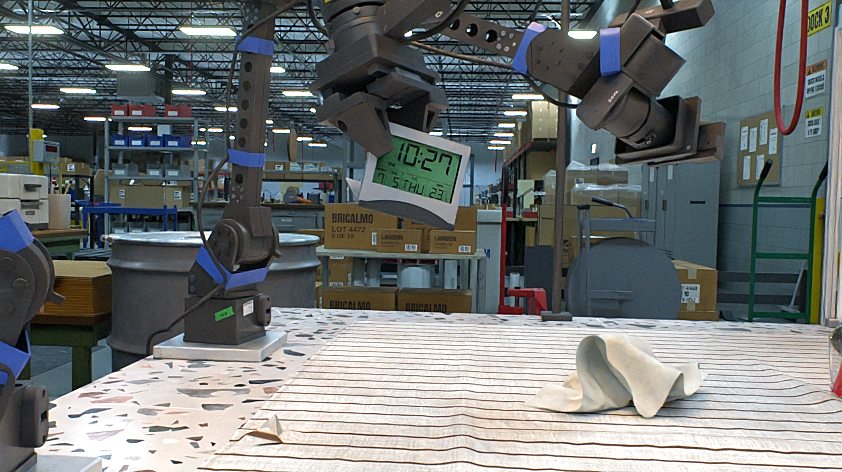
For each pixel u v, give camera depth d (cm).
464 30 96.0
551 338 136.7
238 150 115.2
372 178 63.7
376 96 62.9
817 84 723.3
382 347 124.8
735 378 107.5
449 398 92.9
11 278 54.6
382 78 61.5
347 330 140.5
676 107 91.7
